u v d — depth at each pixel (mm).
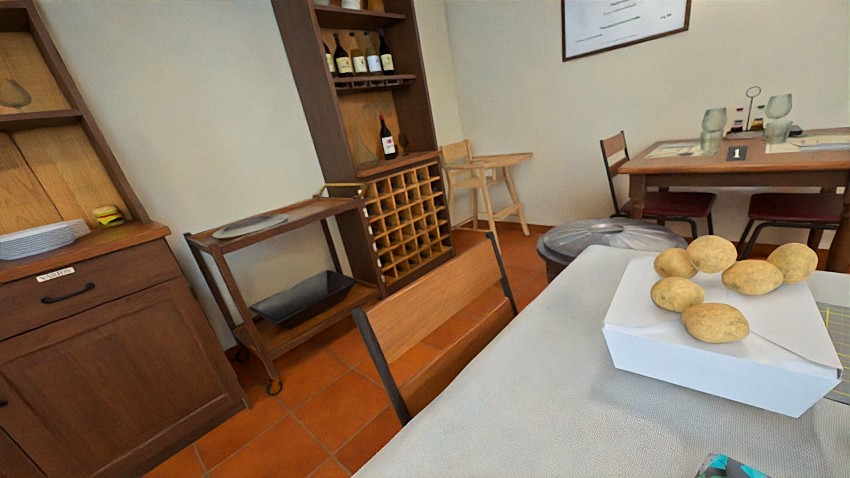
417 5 2439
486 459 354
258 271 1894
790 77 1614
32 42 1190
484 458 355
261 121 1793
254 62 1728
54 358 1009
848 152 1162
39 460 1015
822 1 1459
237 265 1809
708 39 1744
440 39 2652
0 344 928
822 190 1611
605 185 2369
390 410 1349
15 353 951
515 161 2306
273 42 1779
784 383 309
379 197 2019
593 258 725
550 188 2654
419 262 2366
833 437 317
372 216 2067
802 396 307
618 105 2123
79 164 1315
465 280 642
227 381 1374
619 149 1892
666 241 1122
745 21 1637
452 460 359
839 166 1094
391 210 2130
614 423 367
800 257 374
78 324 1034
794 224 1347
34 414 996
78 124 1298
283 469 1180
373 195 2023
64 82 1095
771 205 1492
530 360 479
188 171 1592
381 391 1456
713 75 1785
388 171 2037
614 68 2059
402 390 530
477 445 370
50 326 992
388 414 1331
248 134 1756
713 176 1365
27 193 1232
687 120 1928
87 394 1073
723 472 299
